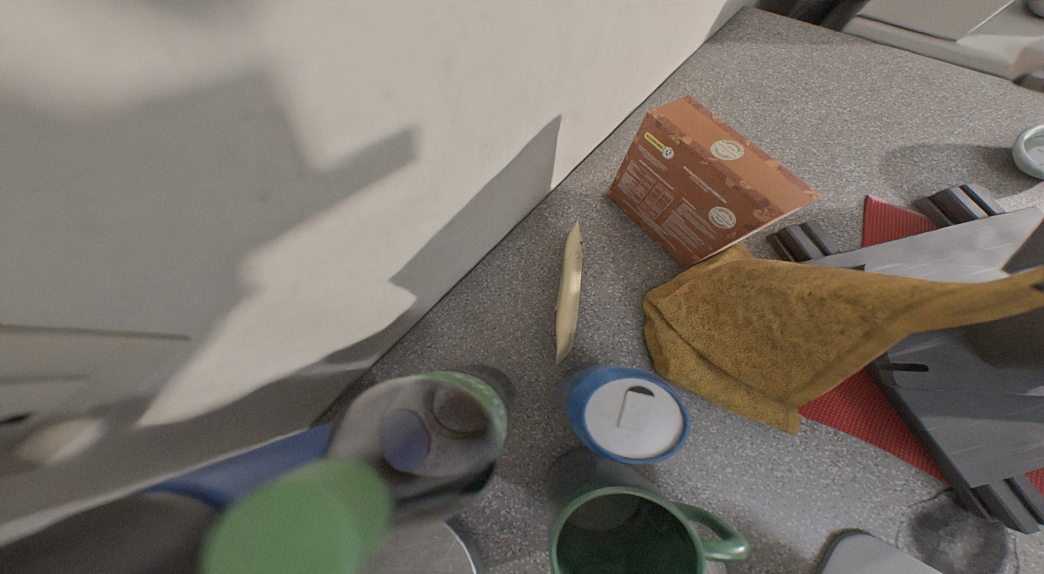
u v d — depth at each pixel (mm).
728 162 220
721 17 415
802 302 198
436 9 114
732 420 283
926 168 357
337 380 274
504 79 169
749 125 384
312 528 61
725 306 274
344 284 186
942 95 388
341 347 237
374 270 200
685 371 274
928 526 253
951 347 251
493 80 163
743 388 283
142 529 88
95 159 75
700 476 270
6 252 75
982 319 158
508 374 302
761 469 270
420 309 309
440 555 248
